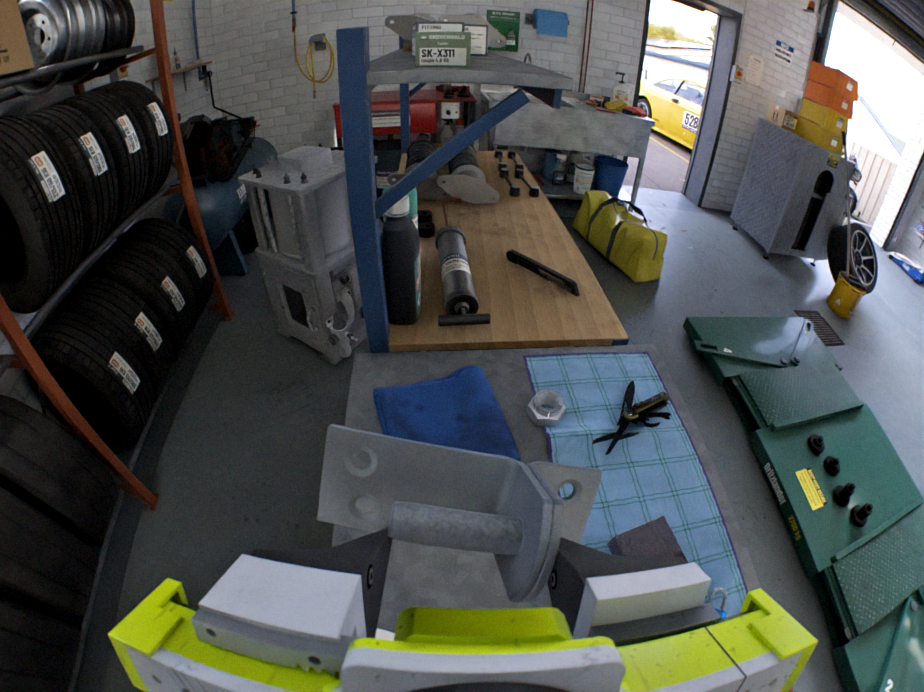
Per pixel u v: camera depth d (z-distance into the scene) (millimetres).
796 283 2664
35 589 512
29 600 682
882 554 883
